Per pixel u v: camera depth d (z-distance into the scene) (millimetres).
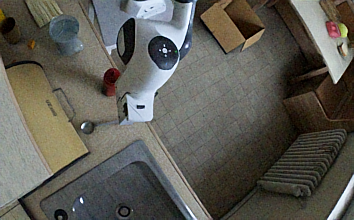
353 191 1111
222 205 1818
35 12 742
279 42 2416
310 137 1875
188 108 1861
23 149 179
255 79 2168
